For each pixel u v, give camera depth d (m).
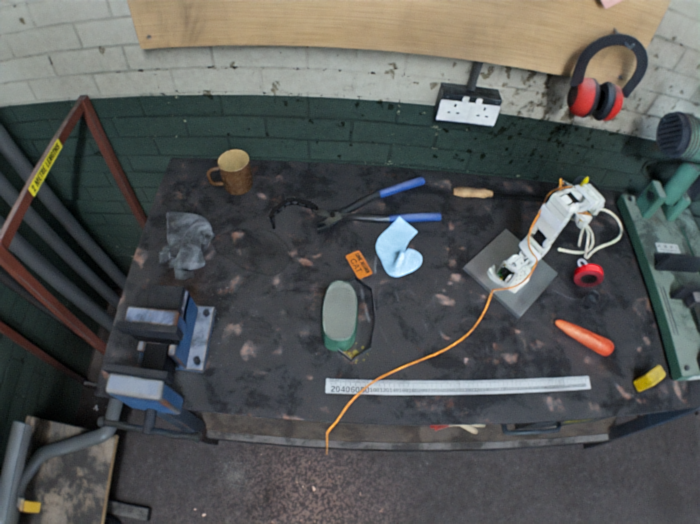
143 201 1.365
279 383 0.847
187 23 0.764
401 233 1.061
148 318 0.731
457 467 1.572
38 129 1.071
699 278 0.982
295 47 0.888
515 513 1.468
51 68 0.897
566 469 1.563
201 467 1.519
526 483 1.534
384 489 1.518
